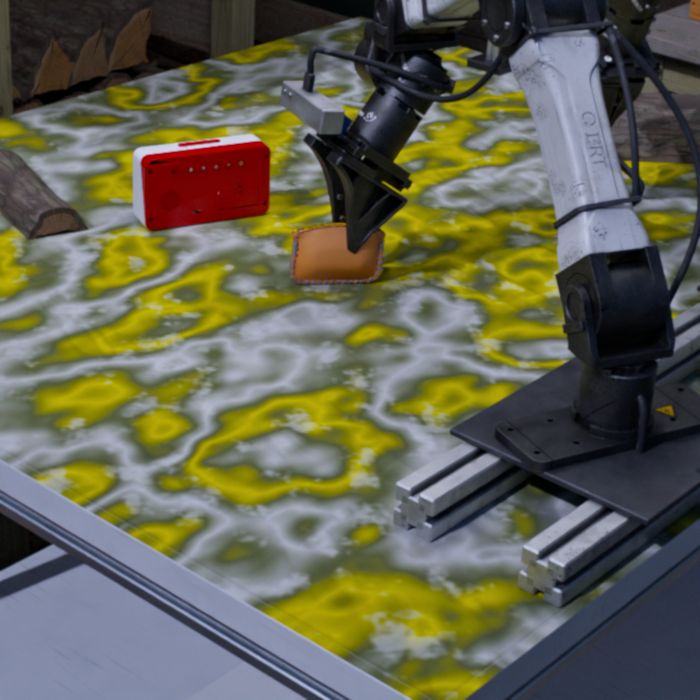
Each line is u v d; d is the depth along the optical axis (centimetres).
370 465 145.3
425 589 129.5
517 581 131.2
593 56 141.7
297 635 123.9
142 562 133.9
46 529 143.6
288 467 144.2
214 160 186.3
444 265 183.0
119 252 181.3
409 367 161.6
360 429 150.6
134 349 161.7
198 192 187.1
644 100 216.1
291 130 217.6
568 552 127.9
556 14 141.8
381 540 135.2
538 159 213.3
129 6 261.7
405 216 194.5
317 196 198.3
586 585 130.6
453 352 164.9
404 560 132.8
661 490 135.5
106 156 205.9
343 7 333.1
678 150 214.3
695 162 143.3
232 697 200.6
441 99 163.7
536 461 136.6
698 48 285.9
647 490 135.4
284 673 128.2
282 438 148.5
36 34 248.7
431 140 217.2
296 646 124.4
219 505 138.4
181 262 179.9
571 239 139.3
